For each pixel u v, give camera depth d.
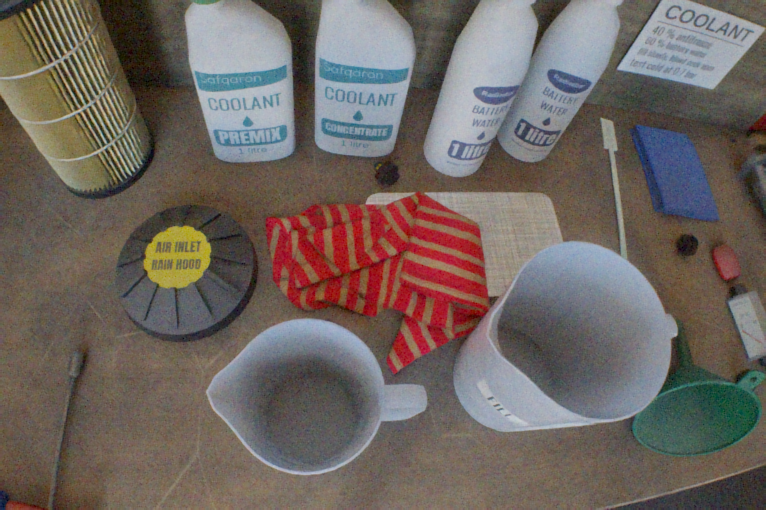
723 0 0.487
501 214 0.582
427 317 0.496
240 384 0.345
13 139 0.543
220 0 0.367
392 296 0.503
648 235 0.606
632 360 0.370
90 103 0.407
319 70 0.467
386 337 0.502
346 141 0.560
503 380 0.346
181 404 0.446
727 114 0.705
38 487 0.389
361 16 0.403
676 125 0.714
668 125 0.710
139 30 0.506
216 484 0.420
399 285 0.503
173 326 0.426
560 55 0.462
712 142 0.714
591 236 0.591
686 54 0.574
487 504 0.444
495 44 0.408
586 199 0.615
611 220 0.607
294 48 0.568
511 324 0.511
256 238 0.530
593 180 0.631
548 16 0.536
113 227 0.512
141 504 0.401
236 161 0.559
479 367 0.392
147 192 0.536
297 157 0.581
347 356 0.389
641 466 0.476
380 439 0.459
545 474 0.462
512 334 0.517
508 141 0.607
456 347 0.508
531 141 0.582
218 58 0.411
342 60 0.444
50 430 0.413
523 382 0.313
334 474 0.439
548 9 0.526
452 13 0.532
